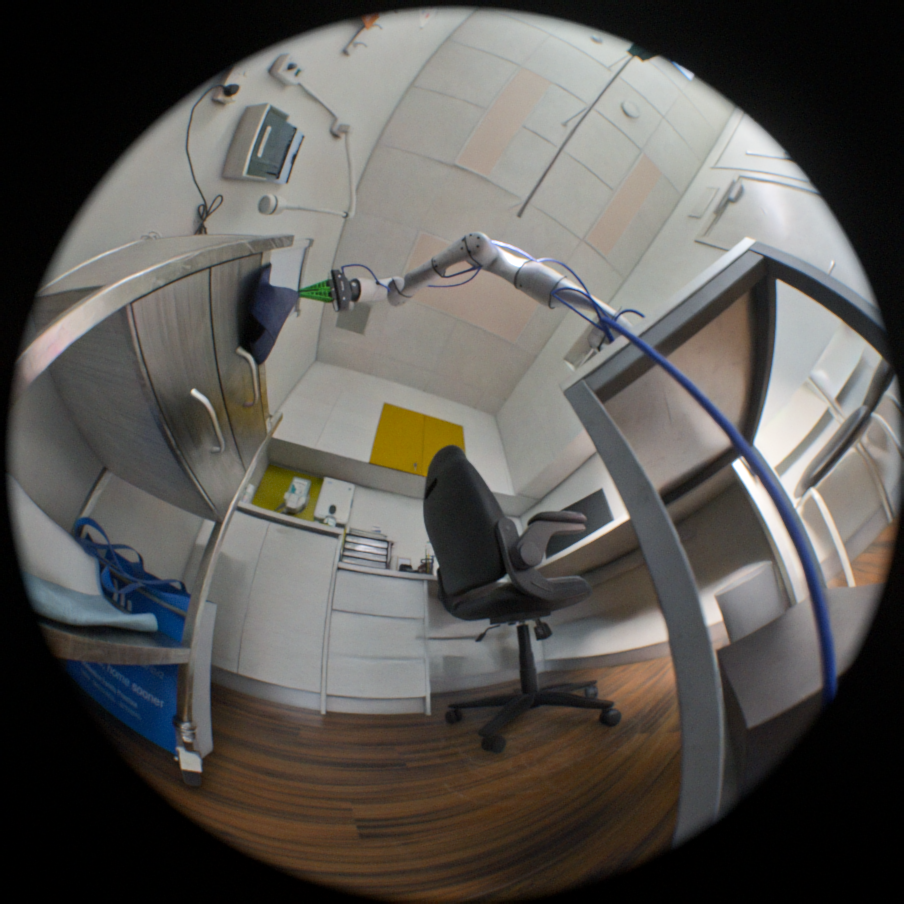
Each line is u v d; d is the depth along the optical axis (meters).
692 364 0.182
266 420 0.505
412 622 1.016
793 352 0.372
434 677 1.193
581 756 0.250
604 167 0.812
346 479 1.839
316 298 0.491
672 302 0.142
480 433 2.456
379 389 2.232
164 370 0.145
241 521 0.903
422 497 2.071
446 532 0.947
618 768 0.155
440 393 2.562
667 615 0.084
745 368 0.170
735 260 0.083
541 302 0.496
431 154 0.878
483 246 0.475
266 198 0.351
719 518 0.744
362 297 0.582
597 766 0.190
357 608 0.939
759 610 0.262
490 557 0.743
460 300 1.819
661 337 0.148
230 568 0.750
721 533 0.712
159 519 0.467
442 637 1.406
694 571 0.788
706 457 0.318
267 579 0.820
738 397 0.208
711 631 0.584
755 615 0.267
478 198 1.173
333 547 1.072
